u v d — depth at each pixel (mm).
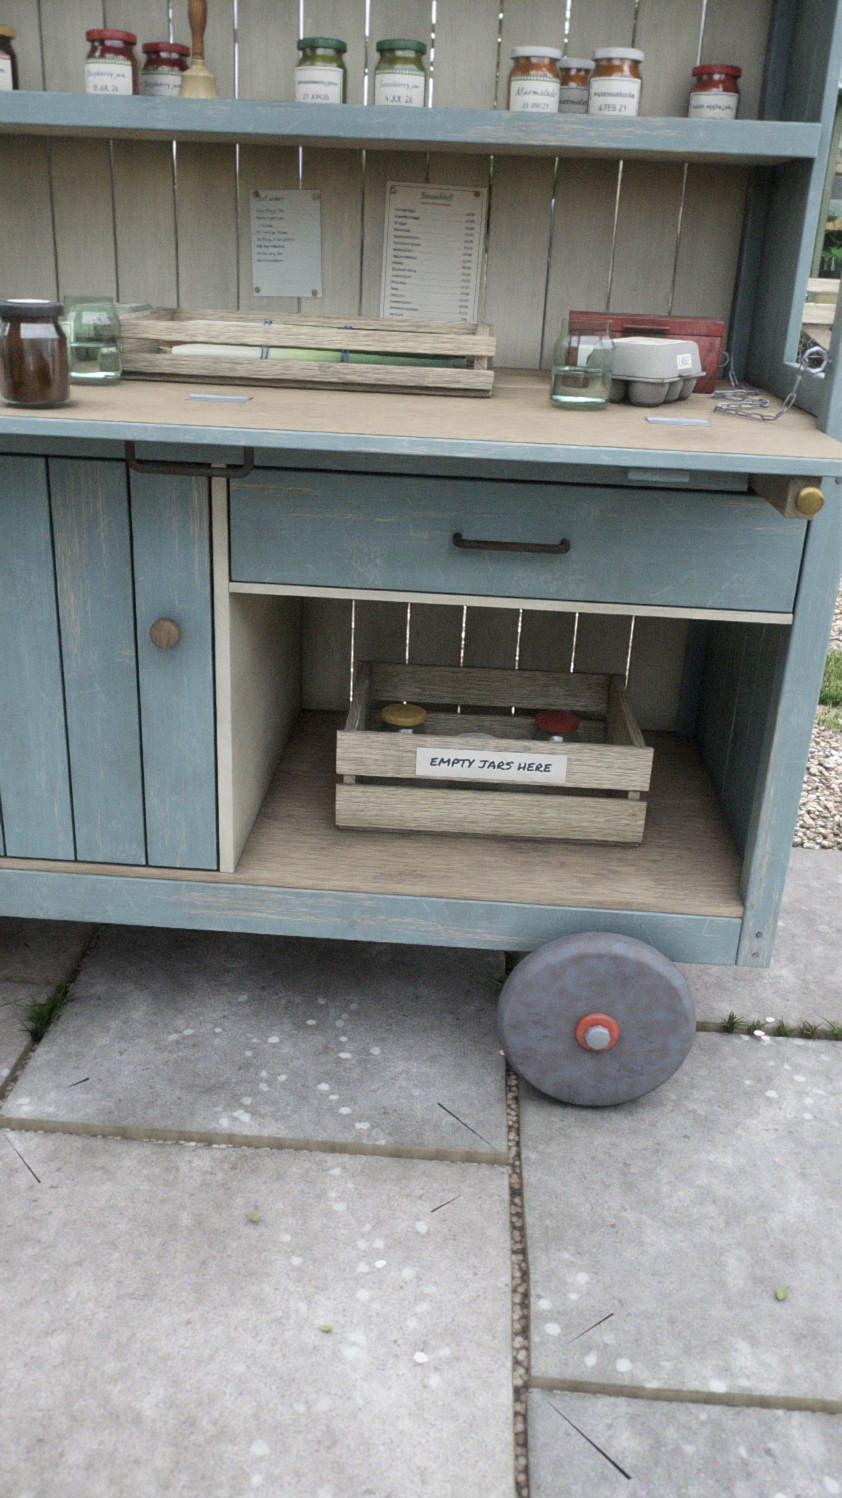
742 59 1668
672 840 1663
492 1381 1168
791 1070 1642
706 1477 1085
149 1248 1304
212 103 1484
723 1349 1215
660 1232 1358
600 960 1456
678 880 1556
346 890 1523
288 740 1938
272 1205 1370
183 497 1342
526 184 1744
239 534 1353
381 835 1639
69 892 1543
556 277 1789
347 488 1327
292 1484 1063
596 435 1176
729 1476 1087
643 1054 1504
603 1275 1297
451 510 1329
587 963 1459
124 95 1487
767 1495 1072
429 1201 1386
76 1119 1488
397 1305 1248
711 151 1471
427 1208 1376
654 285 1785
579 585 1352
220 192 1773
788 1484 1082
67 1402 1130
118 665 1423
